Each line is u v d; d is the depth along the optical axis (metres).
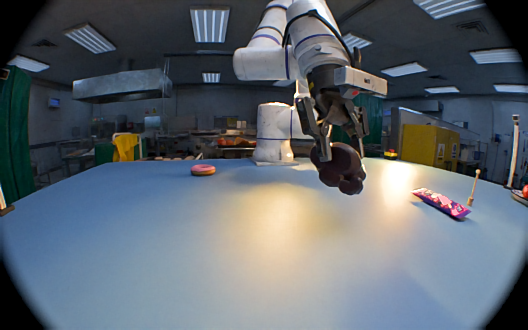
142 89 3.238
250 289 0.173
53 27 1.094
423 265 0.176
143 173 0.654
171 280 0.172
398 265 0.189
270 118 0.850
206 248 0.244
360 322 0.117
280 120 0.843
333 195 0.478
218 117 7.252
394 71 3.817
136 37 2.475
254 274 0.198
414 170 0.825
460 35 1.400
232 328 0.120
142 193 0.442
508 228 0.173
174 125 3.819
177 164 0.852
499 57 1.166
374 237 0.267
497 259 0.119
